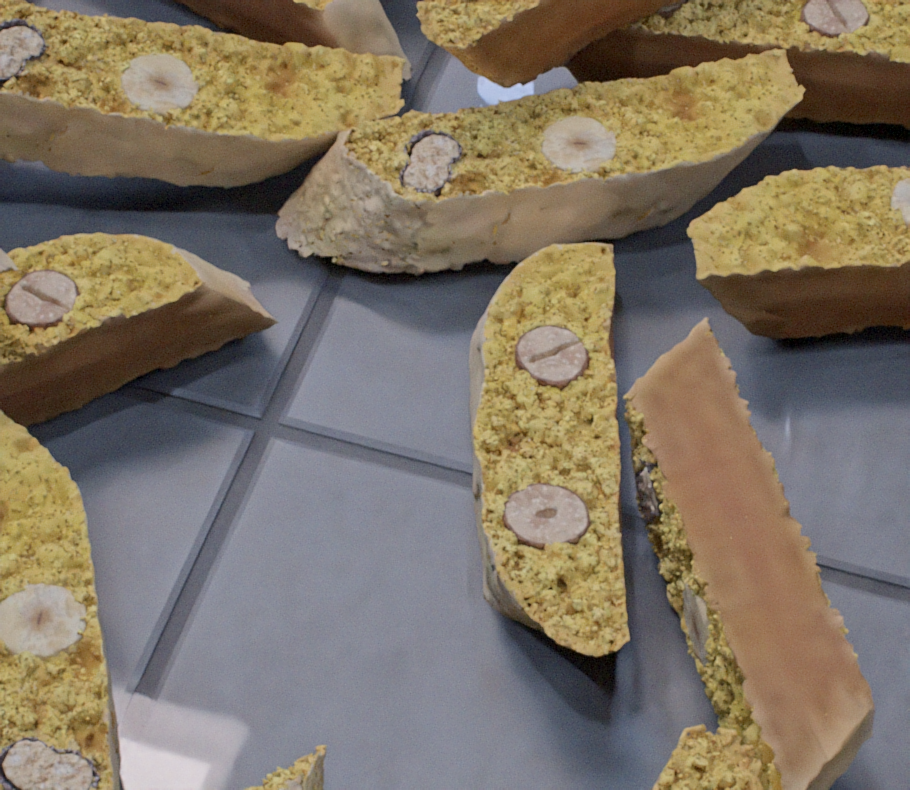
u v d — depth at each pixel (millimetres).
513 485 415
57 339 428
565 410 425
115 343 435
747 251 448
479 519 419
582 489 414
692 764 384
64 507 408
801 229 452
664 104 471
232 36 471
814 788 378
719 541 402
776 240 450
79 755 380
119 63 461
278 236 469
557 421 424
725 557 400
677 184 465
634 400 422
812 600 396
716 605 395
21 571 400
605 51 486
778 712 382
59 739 383
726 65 476
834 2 488
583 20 469
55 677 390
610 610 401
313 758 388
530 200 457
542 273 443
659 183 463
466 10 457
